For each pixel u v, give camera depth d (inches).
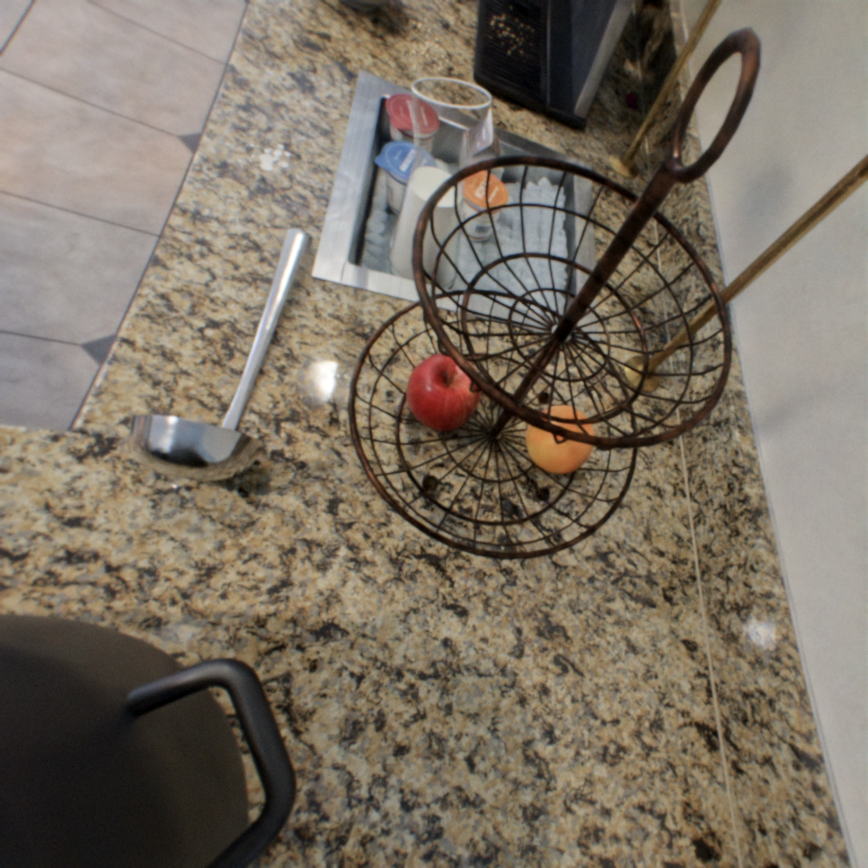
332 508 17.45
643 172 33.49
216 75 66.09
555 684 18.09
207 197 20.31
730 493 21.16
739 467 20.87
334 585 16.54
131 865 6.99
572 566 20.17
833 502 17.72
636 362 25.85
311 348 19.47
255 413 17.71
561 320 13.23
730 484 21.24
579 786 17.12
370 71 26.82
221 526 15.98
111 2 64.22
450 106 16.47
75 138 55.83
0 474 14.66
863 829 15.59
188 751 8.93
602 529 21.40
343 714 15.31
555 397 23.21
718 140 7.54
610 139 33.45
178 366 17.38
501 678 17.44
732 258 25.36
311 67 25.25
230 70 23.21
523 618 18.56
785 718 17.10
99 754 7.28
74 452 15.40
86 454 15.48
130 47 62.79
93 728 7.46
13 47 57.38
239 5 72.15
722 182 27.32
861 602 16.29
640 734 18.61
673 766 18.64
